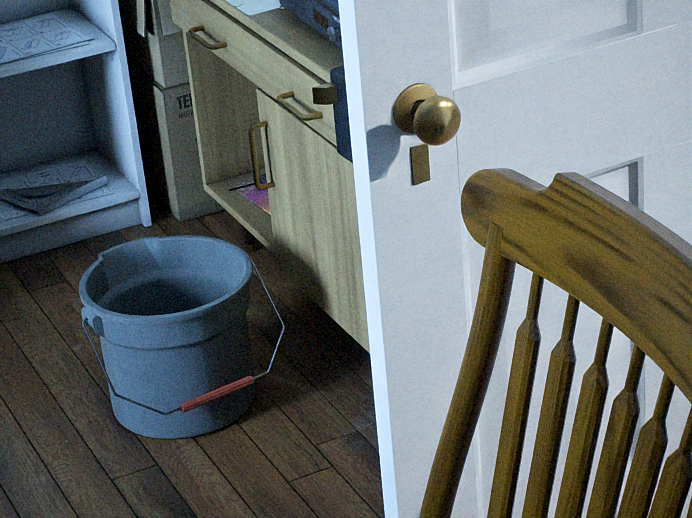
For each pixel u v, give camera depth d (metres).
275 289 3.520
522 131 1.952
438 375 2.028
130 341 2.968
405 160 1.891
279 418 3.102
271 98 3.097
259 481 2.937
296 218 3.144
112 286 3.164
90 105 3.947
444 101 1.822
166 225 3.816
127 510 2.896
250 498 2.897
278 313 3.123
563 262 1.639
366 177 1.881
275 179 3.187
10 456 3.068
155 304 3.217
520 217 1.684
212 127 3.586
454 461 1.803
